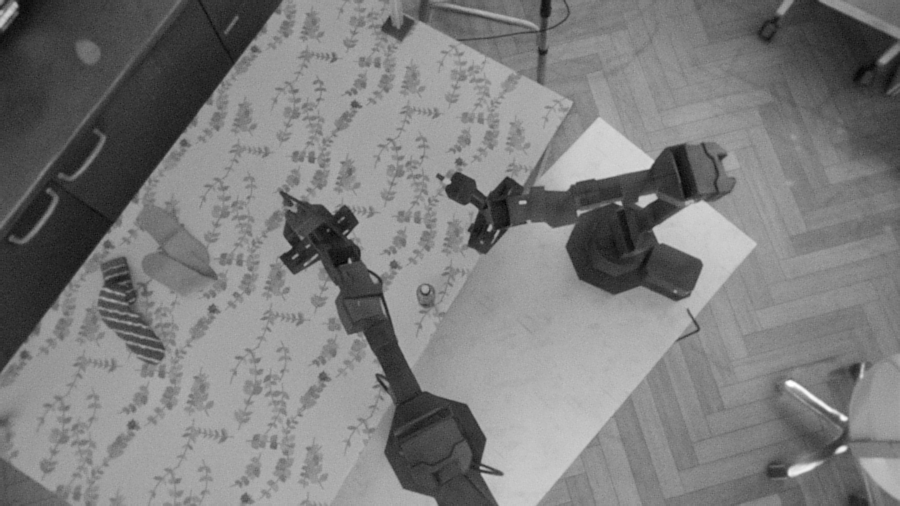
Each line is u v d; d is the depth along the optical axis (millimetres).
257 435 1387
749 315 2283
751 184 2402
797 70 2518
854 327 2276
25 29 1539
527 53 2527
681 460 2163
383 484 1445
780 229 2361
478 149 1550
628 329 1533
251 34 1941
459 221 1506
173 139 1860
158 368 1419
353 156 1543
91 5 1556
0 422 1371
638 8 2579
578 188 1165
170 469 1369
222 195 1517
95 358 1424
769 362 2244
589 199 1159
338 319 1448
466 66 1603
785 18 2573
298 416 1397
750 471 2157
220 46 1837
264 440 1384
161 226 1495
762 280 2314
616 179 1165
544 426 1477
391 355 1090
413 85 1589
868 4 2278
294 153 1544
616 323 1536
